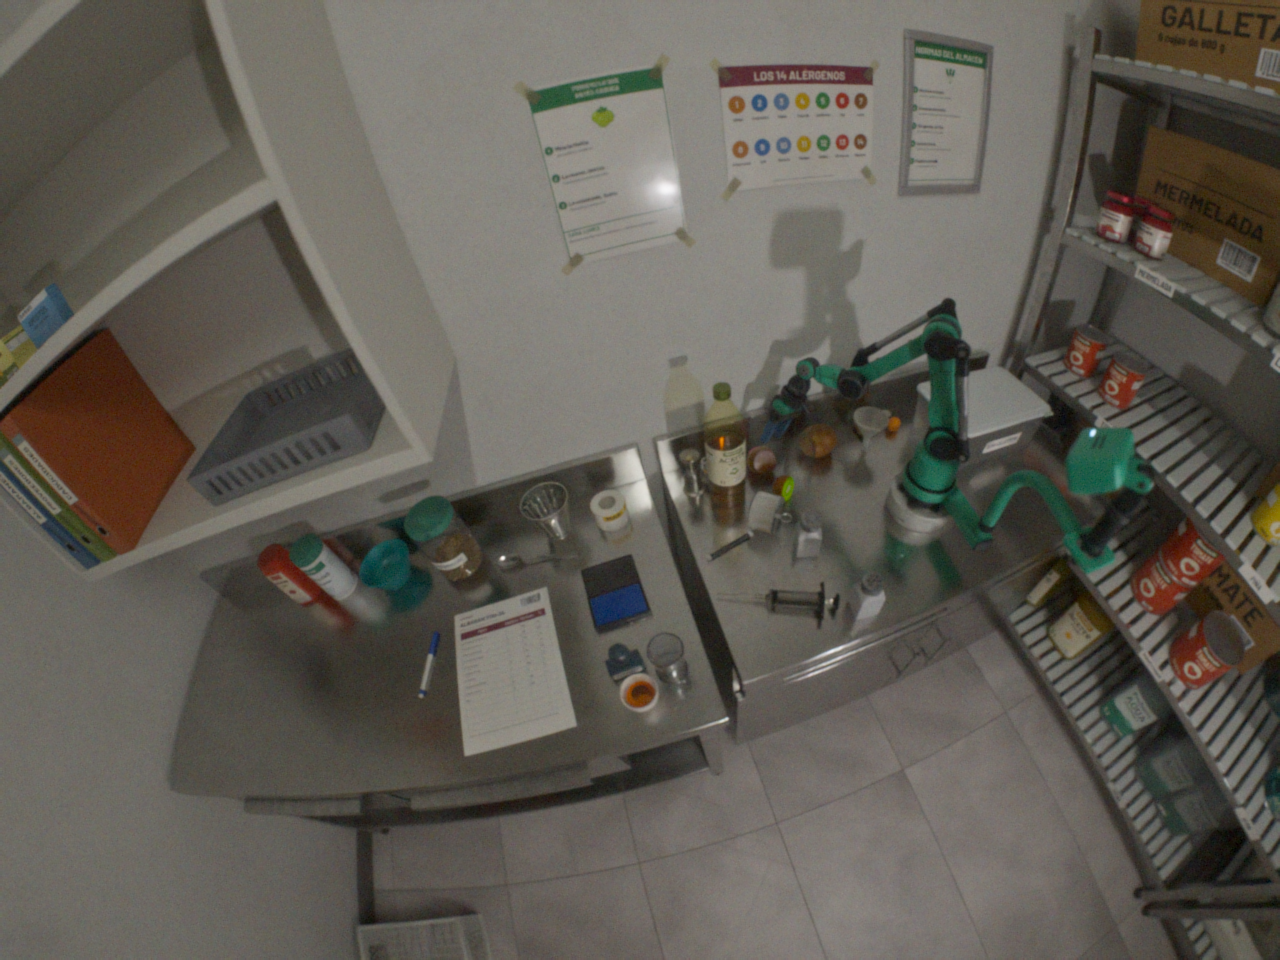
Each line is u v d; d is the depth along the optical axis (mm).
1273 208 344
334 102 393
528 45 473
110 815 393
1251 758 425
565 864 1121
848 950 816
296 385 681
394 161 531
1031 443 950
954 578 751
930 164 706
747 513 950
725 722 663
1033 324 953
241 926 530
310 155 342
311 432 501
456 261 663
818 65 560
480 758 648
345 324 409
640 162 628
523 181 608
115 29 149
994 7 481
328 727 695
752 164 665
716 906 986
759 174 679
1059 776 994
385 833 1184
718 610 799
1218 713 543
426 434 556
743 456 882
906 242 824
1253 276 446
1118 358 789
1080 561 420
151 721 613
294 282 581
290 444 502
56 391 359
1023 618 1429
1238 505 546
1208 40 259
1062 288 1004
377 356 458
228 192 451
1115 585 883
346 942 794
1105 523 390
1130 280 931
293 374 665
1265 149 361
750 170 671
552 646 790
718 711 667
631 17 474
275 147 280
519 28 453
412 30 413
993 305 992
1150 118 628
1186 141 473
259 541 916
